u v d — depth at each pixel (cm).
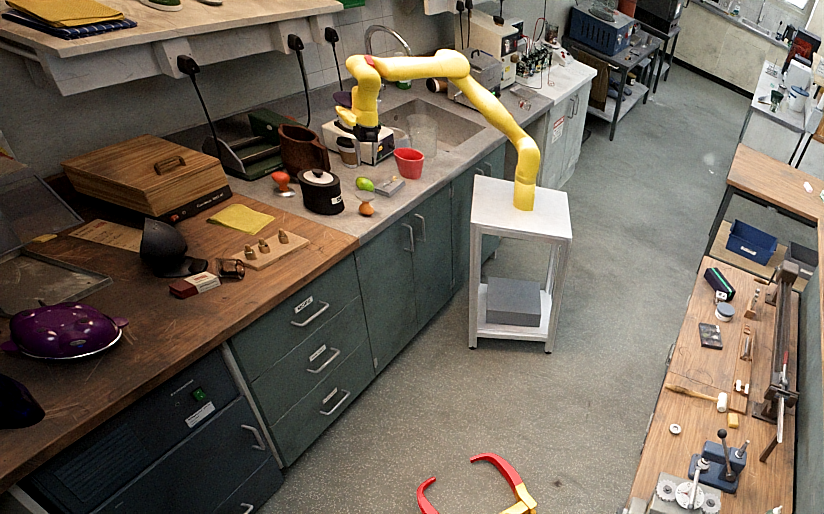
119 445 130.3
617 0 579.1
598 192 442.5
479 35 281.7
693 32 758.4
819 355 225.3
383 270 210.8
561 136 372.9
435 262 252.5
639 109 608.2
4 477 105.1
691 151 581.3
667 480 140.8
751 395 221.7
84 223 148.0
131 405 130.3
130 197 148.3
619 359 317.1
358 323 206.8
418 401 246.3
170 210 155.5
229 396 158.0
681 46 772.4
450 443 238.2
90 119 151.2
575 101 375.4
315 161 187.2
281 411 180.7
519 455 247.7
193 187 159.9
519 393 271.9
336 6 190.3
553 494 240.9
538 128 338.4
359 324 207.7
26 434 110.8
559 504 238.7
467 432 245.3
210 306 145.0
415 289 242.4
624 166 493.9
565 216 254.0
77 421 115.7
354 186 200.5
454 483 226.4
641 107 615.0
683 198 495.2
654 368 323.5
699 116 671.3
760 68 782.1
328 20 191.4
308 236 175.1
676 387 204.1
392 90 258.7
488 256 317.9
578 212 409.7
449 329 282.5
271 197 180.6
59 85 128.3
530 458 248.9
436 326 280.5
